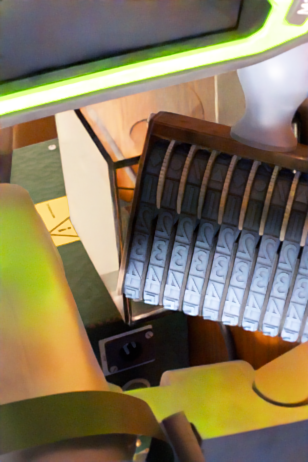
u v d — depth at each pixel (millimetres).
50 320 184
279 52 219
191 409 202
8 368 174
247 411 204
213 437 196
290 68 273
